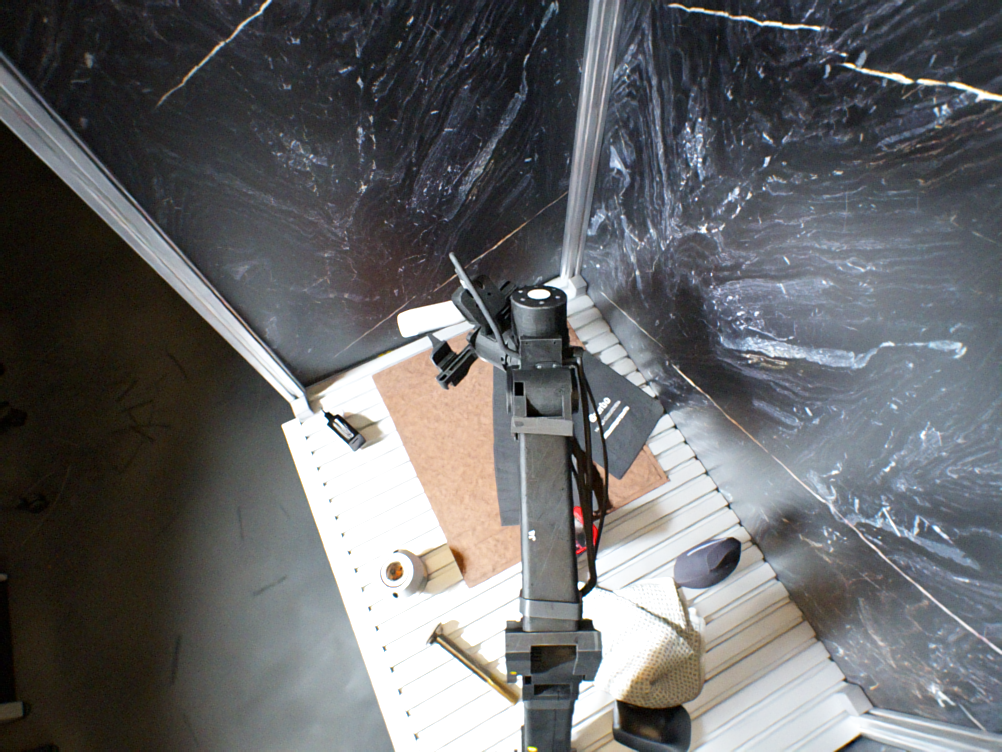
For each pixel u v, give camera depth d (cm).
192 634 170.2
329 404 103.8
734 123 56.5
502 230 93.4
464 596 89.6
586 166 84.9
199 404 201.5
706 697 83.3
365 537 93.7
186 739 159.1
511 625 54.4
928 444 51.7
